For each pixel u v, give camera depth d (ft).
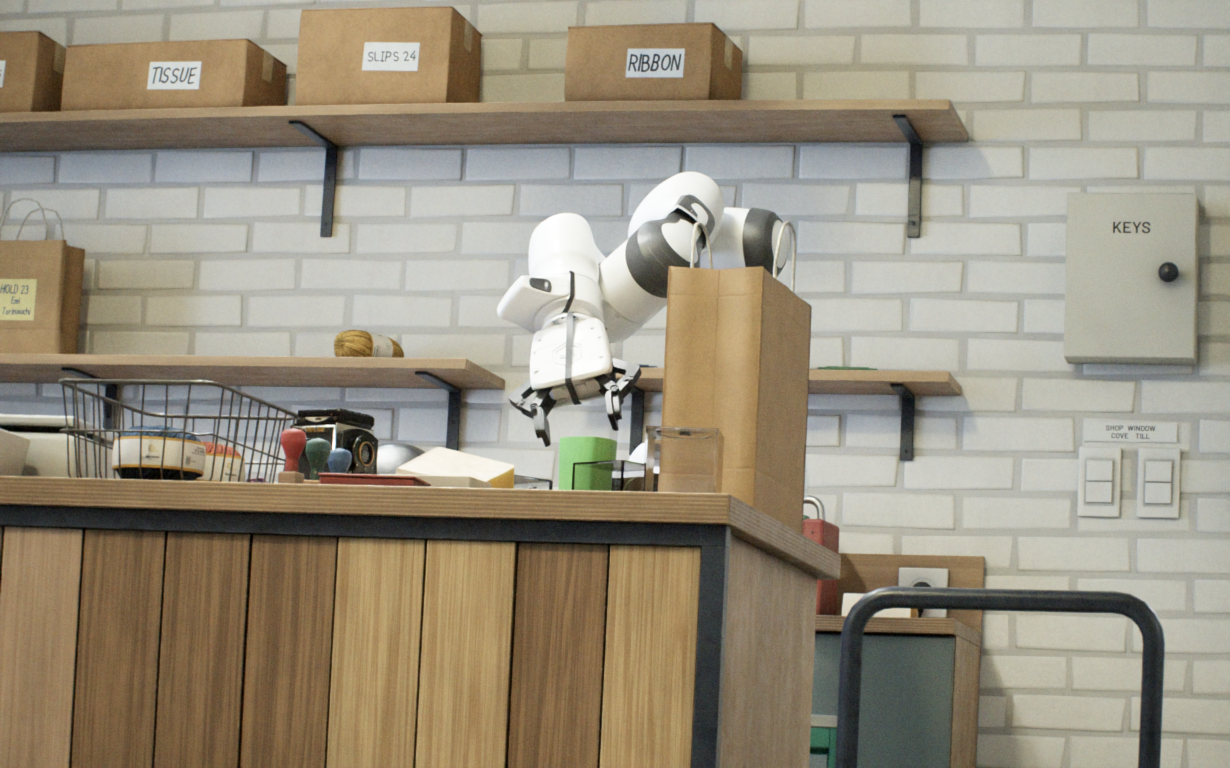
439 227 17.537
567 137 17.244
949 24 17.004
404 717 10.140
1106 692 16.253
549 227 12.582
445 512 10.130
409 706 10.142
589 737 9.988
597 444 11.649
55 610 10.499
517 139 17.354
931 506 16.622
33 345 17.426
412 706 10.139
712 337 11.277
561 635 10.062
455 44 17.001
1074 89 16.774
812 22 17.189
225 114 17.087
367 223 17.650
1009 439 16.572
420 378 16.984
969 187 16.843
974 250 16.774
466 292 17.443
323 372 16.930
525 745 10.035
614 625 10.017
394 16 17.005
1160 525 16.313
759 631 10.765
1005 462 16.562
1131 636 16.266
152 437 10.690
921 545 16.608
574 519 10.029
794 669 11.431
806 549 11.260
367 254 17.621
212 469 10.624
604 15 17.489
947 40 16.993
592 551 10.079
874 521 16.683
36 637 10.502
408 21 16.982
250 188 17.853
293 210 17.766
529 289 12.210
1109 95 16.723
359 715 10.178
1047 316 16.622
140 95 17.307
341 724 10.189
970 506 16.575
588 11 17.516
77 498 10.454
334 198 17.712
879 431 16.755
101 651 10.438
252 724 10.272
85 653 10.451
